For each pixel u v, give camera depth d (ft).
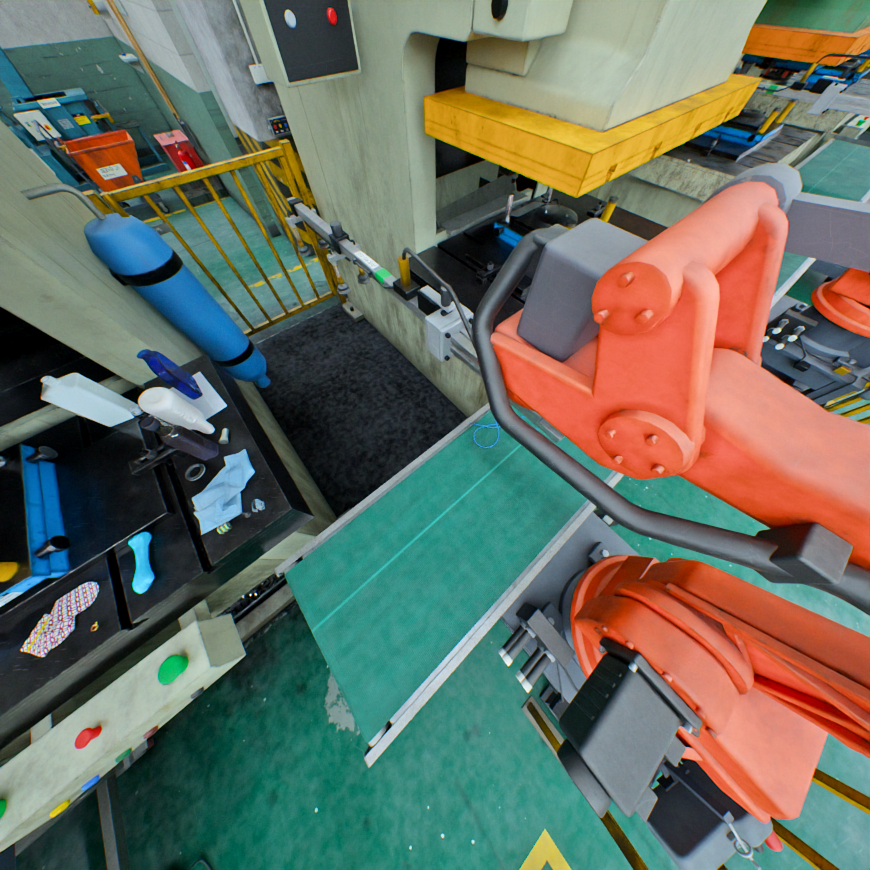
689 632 1.650
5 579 1.917
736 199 0.626
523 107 2.717
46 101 11.581
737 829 2.182
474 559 3.020
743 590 1.623
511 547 3.076
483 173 6.153
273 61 2.763
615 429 0.803
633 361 0.681
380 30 2.827
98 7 10.533
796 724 1.846
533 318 0.967
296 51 2.719
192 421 2.659
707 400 0.694
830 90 3.887
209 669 2.432
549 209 4.219
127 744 2.257
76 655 2.030
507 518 3.229
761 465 0.665
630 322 0.598
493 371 1.092
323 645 2.671
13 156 3.259
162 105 13.449
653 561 2.474
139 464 2.586
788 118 8.919
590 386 0.859
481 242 4.725
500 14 1.997
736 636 1.559
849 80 8.608
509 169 2.718
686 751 2.117
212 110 8.186
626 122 2.502
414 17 2.502
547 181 2.516
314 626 2.743
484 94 2.920
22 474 2.319
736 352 0.769
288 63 2.738
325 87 3.977
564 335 0.907
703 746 2.057
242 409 3.284
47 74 12.361
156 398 2.398
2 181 2.631
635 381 0.707
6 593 1.909
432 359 6.613
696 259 0.534
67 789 2.109
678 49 2.278
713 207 0.617
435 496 3.364
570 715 1.735
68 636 2.086
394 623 2.744
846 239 0.664
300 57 2.761
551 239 0.836
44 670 1.990
